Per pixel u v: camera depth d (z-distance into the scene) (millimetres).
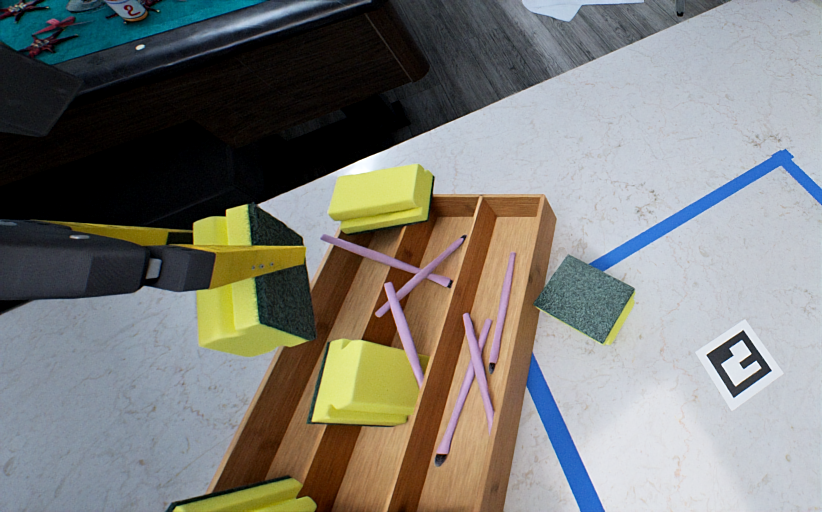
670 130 679
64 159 783
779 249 562
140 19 873
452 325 471
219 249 256
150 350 502
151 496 424
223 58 800
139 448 447
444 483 420
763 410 458
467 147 666
